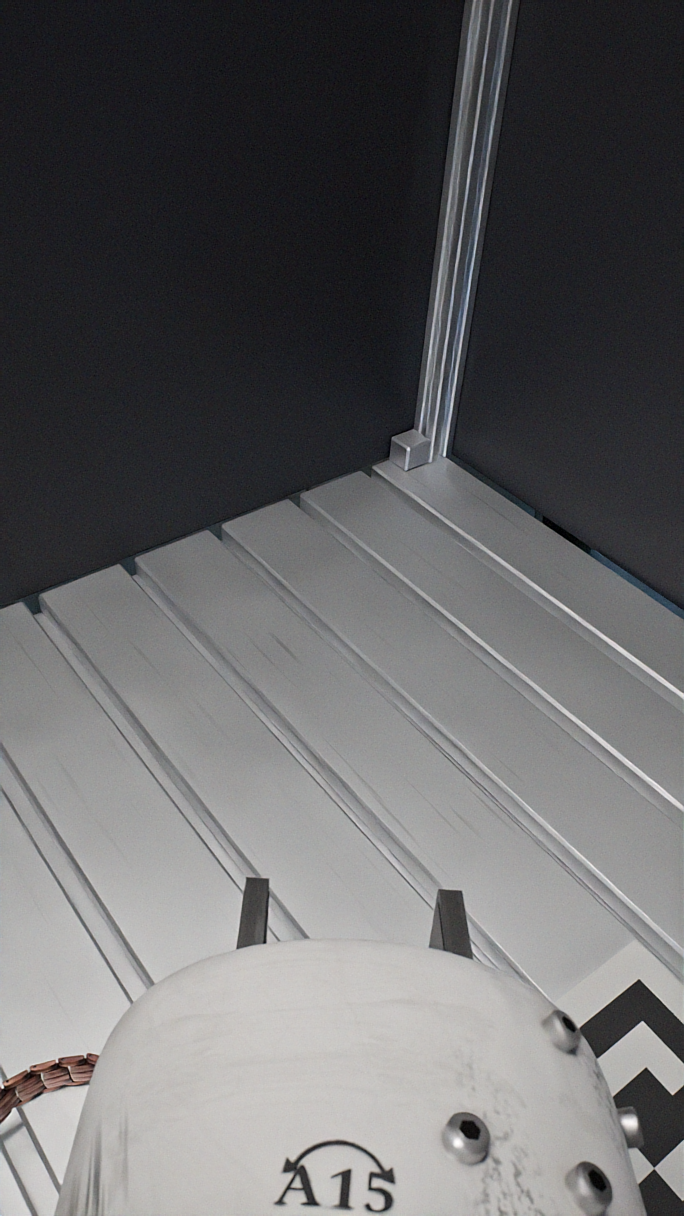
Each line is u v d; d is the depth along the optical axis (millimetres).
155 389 485
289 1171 101
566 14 448
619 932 376
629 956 368
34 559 498
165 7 384
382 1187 99
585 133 464
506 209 522
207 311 479
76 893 390
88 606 505
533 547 563
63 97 380
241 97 426
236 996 124
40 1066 311
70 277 424
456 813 416
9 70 362
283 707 458
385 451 623
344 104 460
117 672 470
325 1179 100
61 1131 311
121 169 411
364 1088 110
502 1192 102
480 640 501
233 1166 102
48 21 361
